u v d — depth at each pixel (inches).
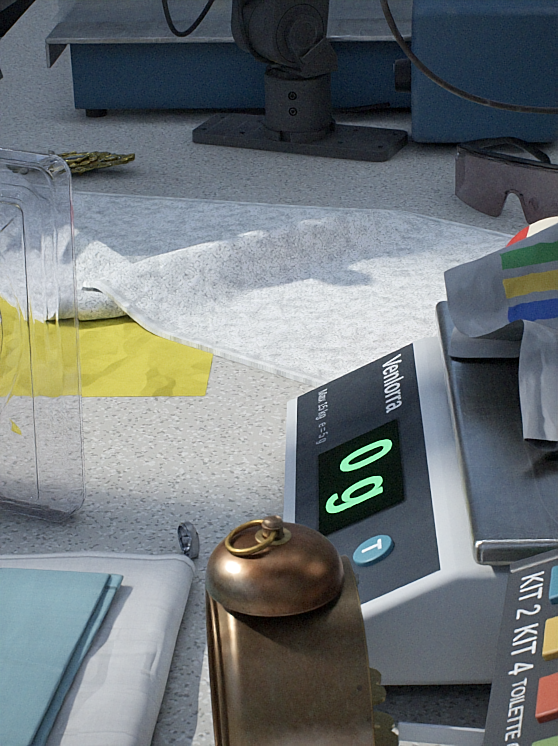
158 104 71.83
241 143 67.95
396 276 55.39
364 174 64.82
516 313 40.66
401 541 35.93
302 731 29.51
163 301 53.26
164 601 37.69
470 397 38.96
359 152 66.13
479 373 40.05
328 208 61.17
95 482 44.21
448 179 64.03
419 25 64.84
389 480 38.34
